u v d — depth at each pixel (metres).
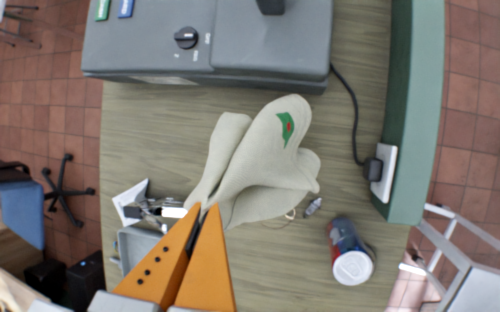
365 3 0.419
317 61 0.288
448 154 1.218
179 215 0.482
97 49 0.381
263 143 0.196
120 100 0.540
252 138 0.193
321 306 0.504
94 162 1.665
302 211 0.489
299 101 0.309
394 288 1.359
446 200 1.246
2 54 1.800
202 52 0.347
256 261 0.520
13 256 1.583
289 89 0.424
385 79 0.430
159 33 0.357
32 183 1.202
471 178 1.200
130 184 0.559
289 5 0.286
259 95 0.480
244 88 0.484
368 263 0.338
